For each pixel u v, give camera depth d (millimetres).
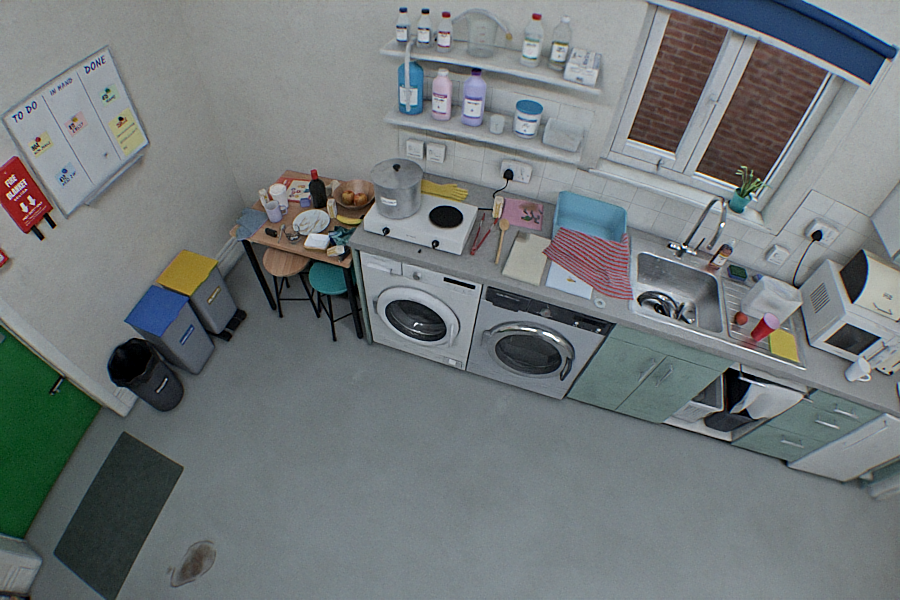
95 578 1678
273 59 1860
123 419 2235
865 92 995
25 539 1731
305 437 2239
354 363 2518
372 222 1825
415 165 1749
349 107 1976
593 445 2228
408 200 1739
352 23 1604
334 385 2429
